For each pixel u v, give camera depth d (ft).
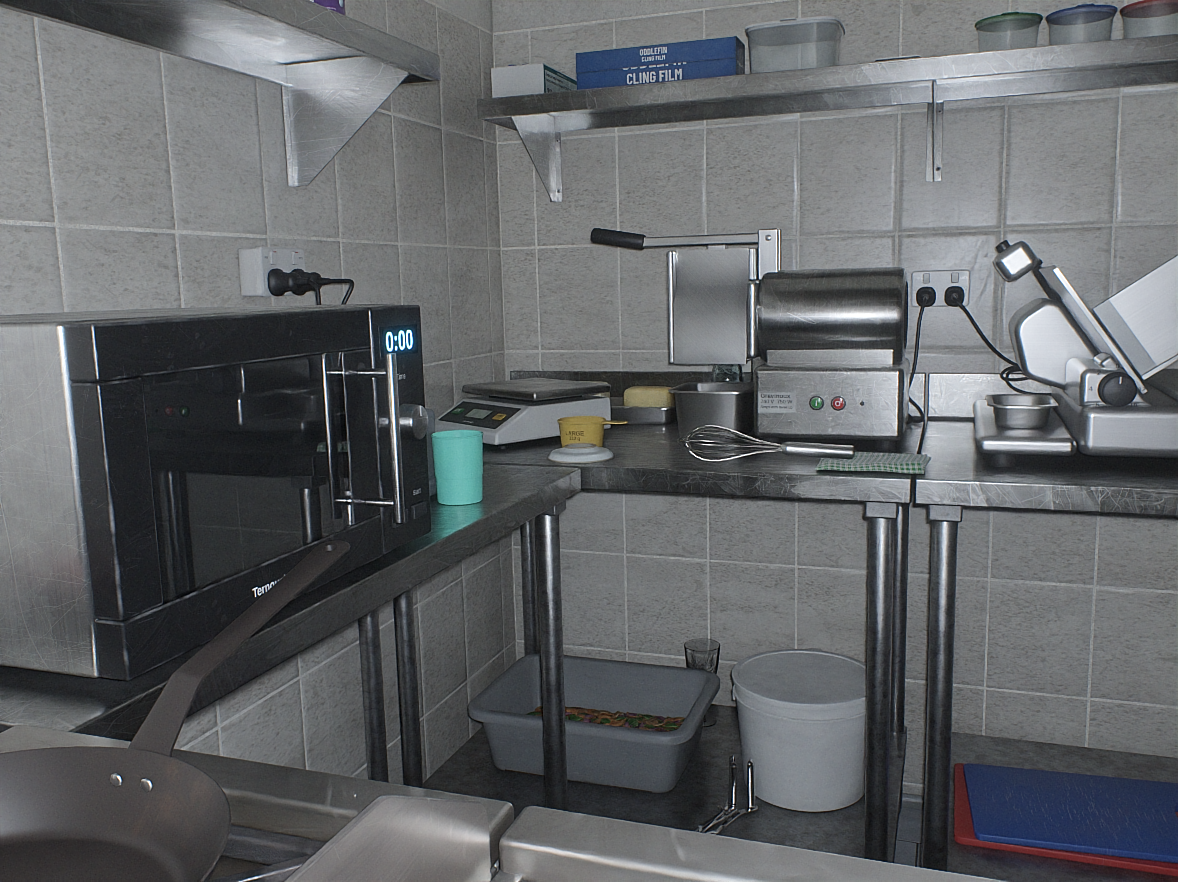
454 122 7.364
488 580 8.128
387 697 6.704
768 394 6.088
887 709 5.440
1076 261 6.799
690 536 8.007
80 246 4.254
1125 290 4.993
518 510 4.850
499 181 8.087
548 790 5.807
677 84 6.625
